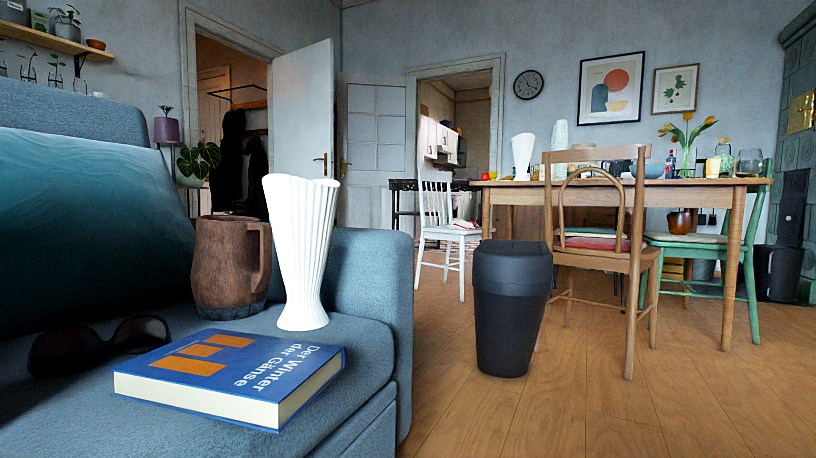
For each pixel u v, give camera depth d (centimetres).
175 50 295.7
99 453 30.4
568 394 122.4
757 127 305.8
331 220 60.4
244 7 350.9
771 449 96.9
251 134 434.6
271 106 393.9
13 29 203.0
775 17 296.8
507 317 117.4
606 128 354.7
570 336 175.1
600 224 323.4
